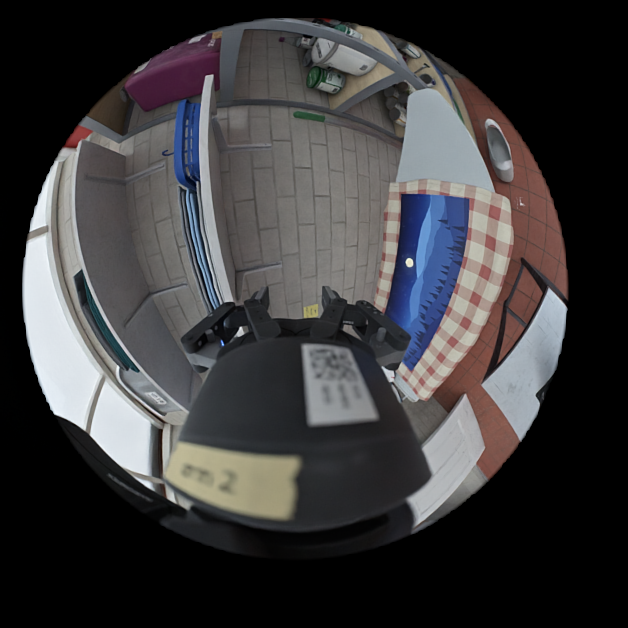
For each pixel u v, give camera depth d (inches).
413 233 14.49
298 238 23.75
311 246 25.04
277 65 7.66
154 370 14.48
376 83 5.80
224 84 6.14
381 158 21.46
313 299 29.70
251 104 11.53
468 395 23.26
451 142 5.44
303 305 29.50
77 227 4.06
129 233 13.57
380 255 31.13
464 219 8.16
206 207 9.38
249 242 21.53
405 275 17.14
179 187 8.83
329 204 22.89
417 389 15.97
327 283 29.25
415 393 16.21
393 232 17.30
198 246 11.27
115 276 10.80
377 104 15.01
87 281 6.37
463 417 19.08
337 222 24.69
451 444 14.56
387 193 25.24
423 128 7.09
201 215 10.35
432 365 13.93
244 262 22.50
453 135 4.72
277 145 16.45
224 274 11.97
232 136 13.90
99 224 7.35
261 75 8.70
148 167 11.23
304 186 20.46
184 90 5.19
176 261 18.67
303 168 19.14
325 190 21.66
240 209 19.13
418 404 38.25
